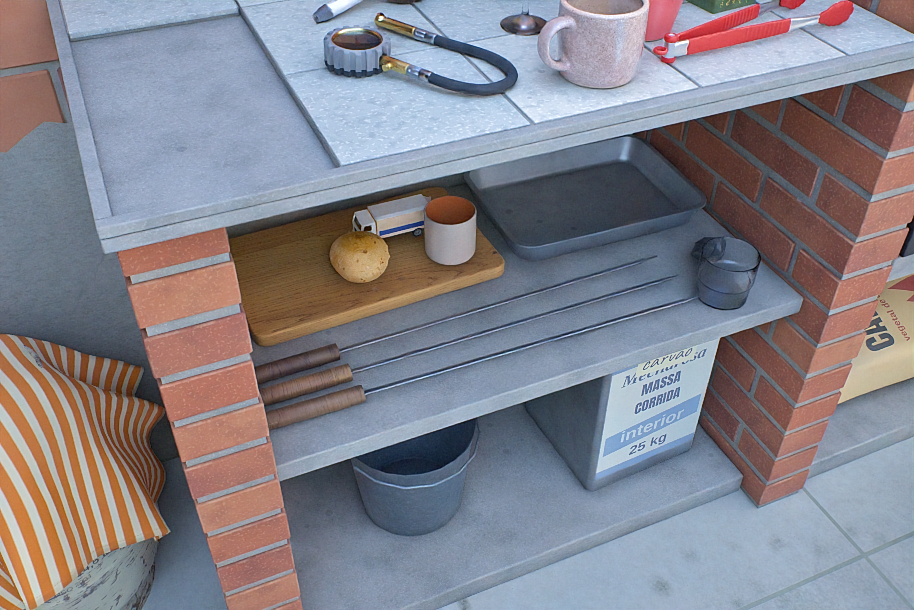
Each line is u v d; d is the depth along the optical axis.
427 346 1.258
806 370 1.389
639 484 1.605
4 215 1.278
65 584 1.160
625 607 1.469
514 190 1.562
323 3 1.103
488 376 1.214
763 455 1.555
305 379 1.173
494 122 0.878
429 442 1.619
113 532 1.249
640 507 1.567
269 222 1.470
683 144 1.542
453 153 0.839
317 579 1.453
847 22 1.070
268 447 1.036
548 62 0.909
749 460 1.599
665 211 1.516
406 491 1.409
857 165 1.183
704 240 1.395
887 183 1.170
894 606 1.474
